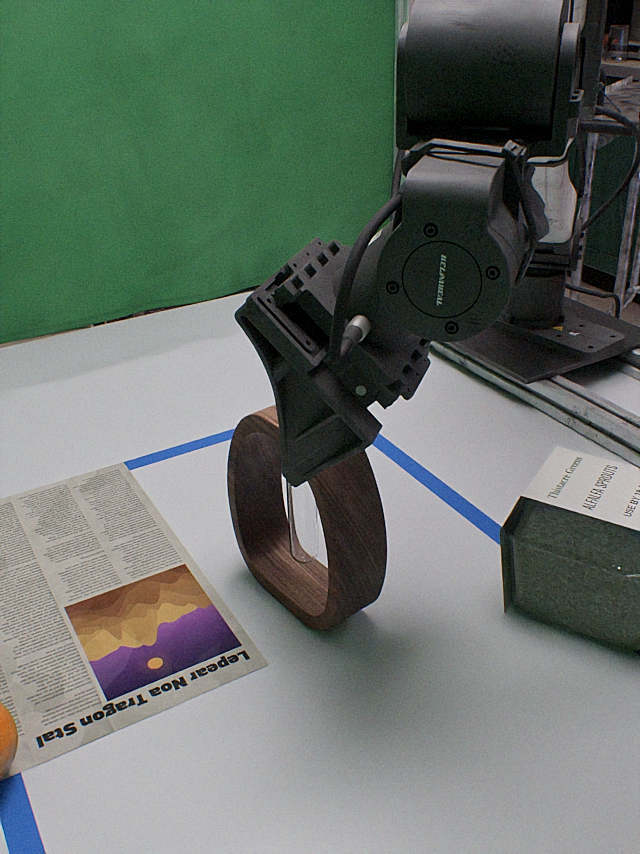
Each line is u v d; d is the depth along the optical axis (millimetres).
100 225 1014
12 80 891
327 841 428
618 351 863
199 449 780
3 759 441
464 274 340
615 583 512
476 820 436
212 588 606
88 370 939
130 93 964
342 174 1163
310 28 1046
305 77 1069
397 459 755
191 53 978
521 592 563
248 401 862
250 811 445
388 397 445
